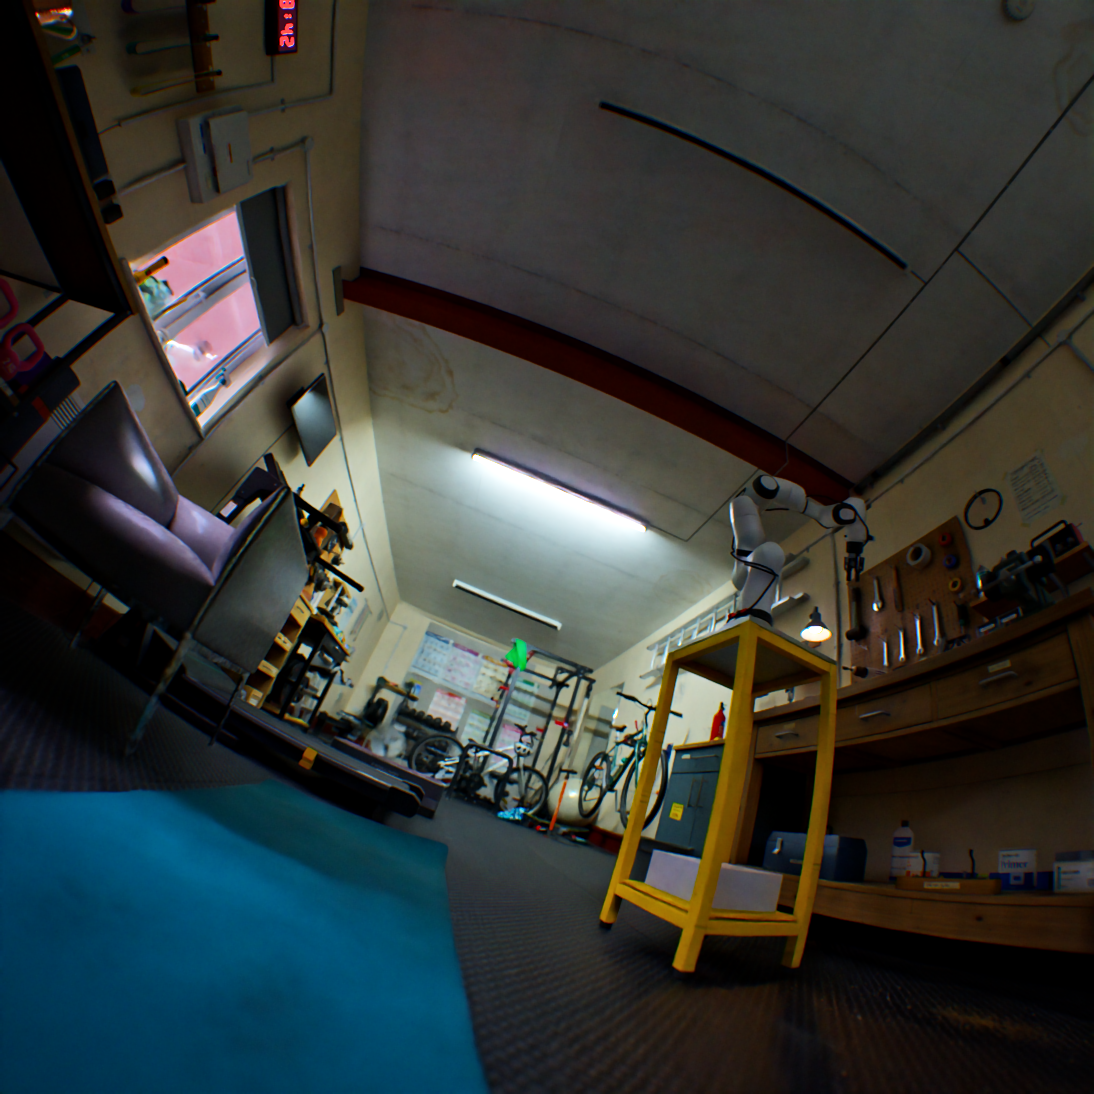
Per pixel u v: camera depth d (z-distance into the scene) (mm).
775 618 2788
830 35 738
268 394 1994
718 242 1613
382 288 2229
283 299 1825
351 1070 179
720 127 1195
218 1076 114
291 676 2808
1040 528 1069
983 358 1446
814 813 883
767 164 1254
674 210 1558
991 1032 249
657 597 4347
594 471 3152
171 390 1335
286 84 958
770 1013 446
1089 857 389
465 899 825
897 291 1439
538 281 2057
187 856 389
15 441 563
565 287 2046
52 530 611
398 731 5329
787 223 1425
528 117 1356
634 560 3934
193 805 567
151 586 703
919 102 787
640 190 1527
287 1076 144
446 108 1366
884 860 1190
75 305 754
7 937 96
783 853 1279
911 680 1042
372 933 458
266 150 1111
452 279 2167
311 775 1615
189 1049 122
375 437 3600
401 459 3757
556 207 1696
